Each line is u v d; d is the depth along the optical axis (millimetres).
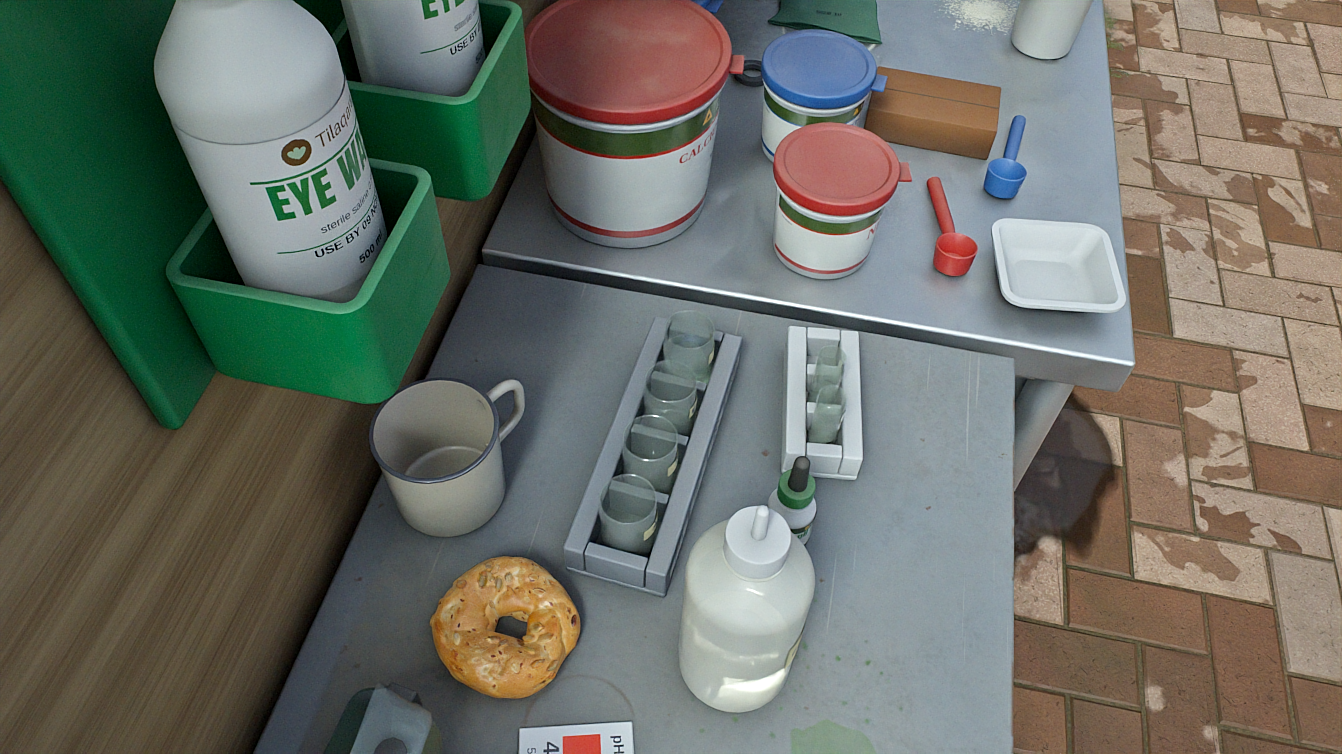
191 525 517
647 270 860
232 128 371
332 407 656
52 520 413
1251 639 1576
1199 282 2044
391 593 674
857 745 619
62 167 367
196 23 356
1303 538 1687
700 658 583
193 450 506
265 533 597
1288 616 1601
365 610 666
